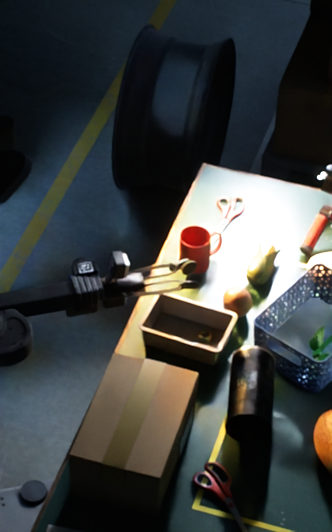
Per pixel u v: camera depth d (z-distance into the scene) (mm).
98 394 2718
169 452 2610
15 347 2628
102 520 2654
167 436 2639
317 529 2651
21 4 5394
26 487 3407
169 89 4159
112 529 2639
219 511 2677
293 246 3265
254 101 4948
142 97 4154
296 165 4470
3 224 4407
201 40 5236
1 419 3794
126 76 4159
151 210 4478
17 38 5213
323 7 4589
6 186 2612
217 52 4174
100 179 4591
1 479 3638
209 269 3197
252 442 2806
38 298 2728
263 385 2806
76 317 4100
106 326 4075
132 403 2699
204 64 4165
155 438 2634
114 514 2665
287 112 4355
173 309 3063
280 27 5319
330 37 4498
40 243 4343
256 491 2716
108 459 2592
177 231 3295
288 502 2698
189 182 4245
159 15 5359
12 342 2641
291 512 2680
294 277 3184
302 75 4331
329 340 2963
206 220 3328
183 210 3354
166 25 5308
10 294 2735
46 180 4580
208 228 3306
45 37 5223
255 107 4921
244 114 4887
